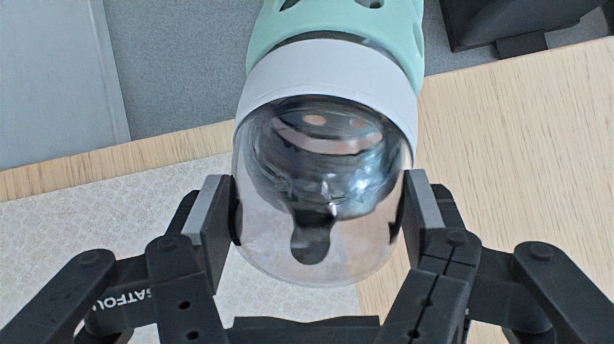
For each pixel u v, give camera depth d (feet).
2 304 1.240
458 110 1.278
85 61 3.251
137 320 0.430
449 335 0.303
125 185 1.256
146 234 1.250
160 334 0.317
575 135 1.277
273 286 1.246
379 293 1.255
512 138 1.276
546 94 1.282
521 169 1.272
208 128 1.273
